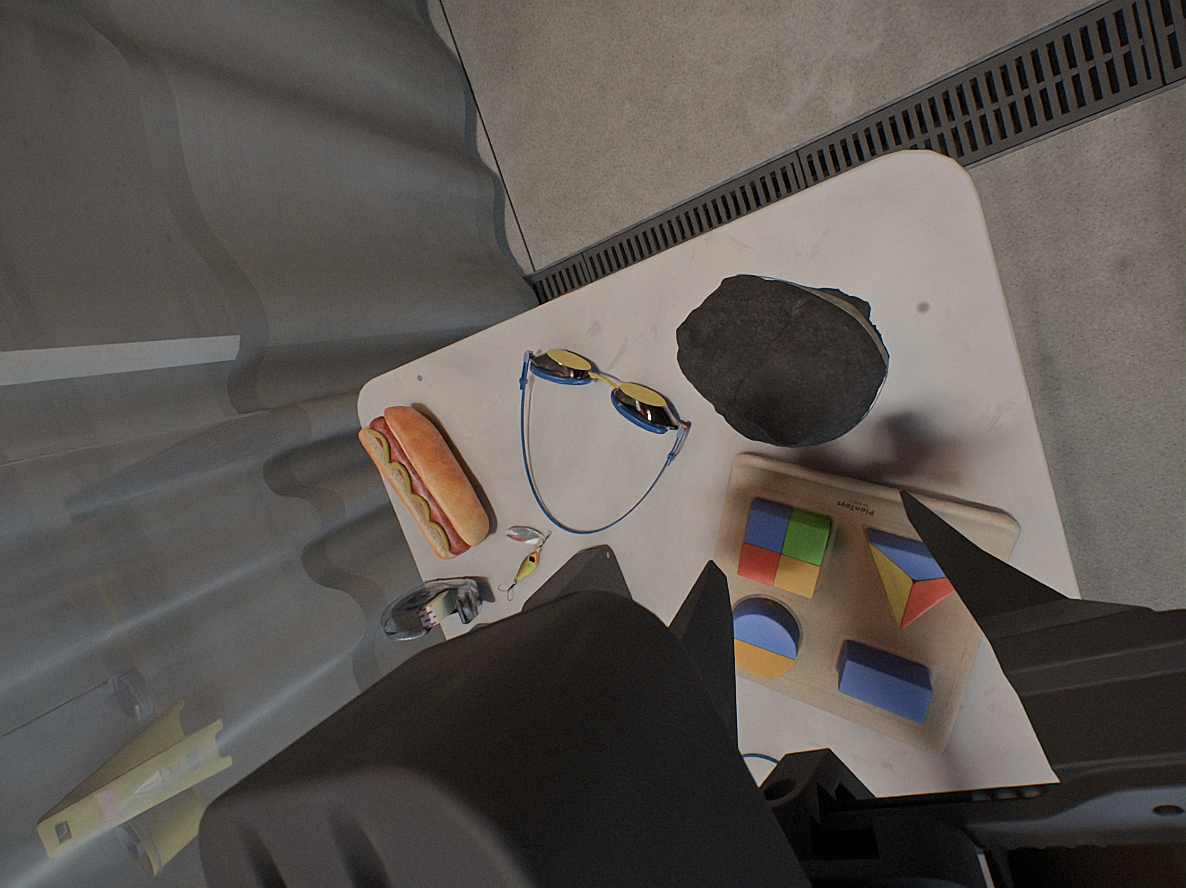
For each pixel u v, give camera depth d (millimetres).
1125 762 68
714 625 168
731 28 947
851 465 334
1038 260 845
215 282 1754
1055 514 295
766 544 333
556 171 1153
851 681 325
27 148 2044
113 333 2111
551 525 449
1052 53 791
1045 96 804
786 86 933
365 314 756
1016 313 874
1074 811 71
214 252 618
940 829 71
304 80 815
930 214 285
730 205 1021
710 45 967
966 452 306
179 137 616
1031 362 881
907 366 307
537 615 52
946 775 357
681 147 1032
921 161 281
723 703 157
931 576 297
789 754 107
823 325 249
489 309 1009
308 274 705
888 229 295
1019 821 75
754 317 265
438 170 992
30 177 2087
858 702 350
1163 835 70
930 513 136
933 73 844
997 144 833
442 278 937
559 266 1207
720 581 183
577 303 388
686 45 984
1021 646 80
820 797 94
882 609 335
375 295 781
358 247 825
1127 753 68
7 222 2257
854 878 72
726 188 1016
